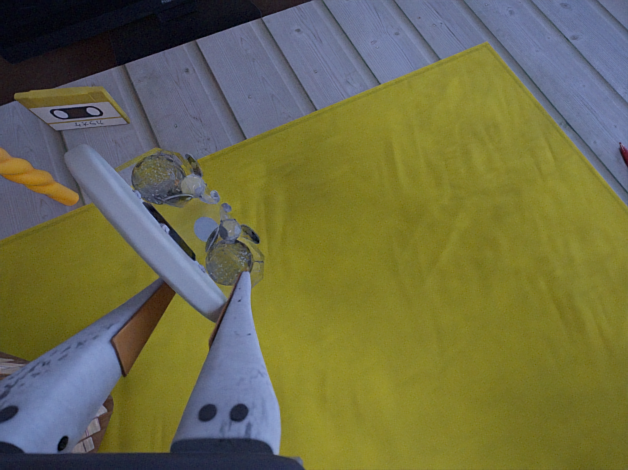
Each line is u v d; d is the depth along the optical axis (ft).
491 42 1.707
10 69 2.398
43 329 1.176
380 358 1.194
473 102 1.577
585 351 1.234
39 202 1.328
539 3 1.814
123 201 0.324
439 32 1.713
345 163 1.442
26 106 1.267
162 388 1.133
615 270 1.340
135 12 2.280
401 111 1.542
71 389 0.281
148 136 1.445
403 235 1.348
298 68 1.599
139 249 0.323
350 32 1.687
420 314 1.250
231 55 1.606
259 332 1.205
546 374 1.202
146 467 0.190
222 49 1.616
